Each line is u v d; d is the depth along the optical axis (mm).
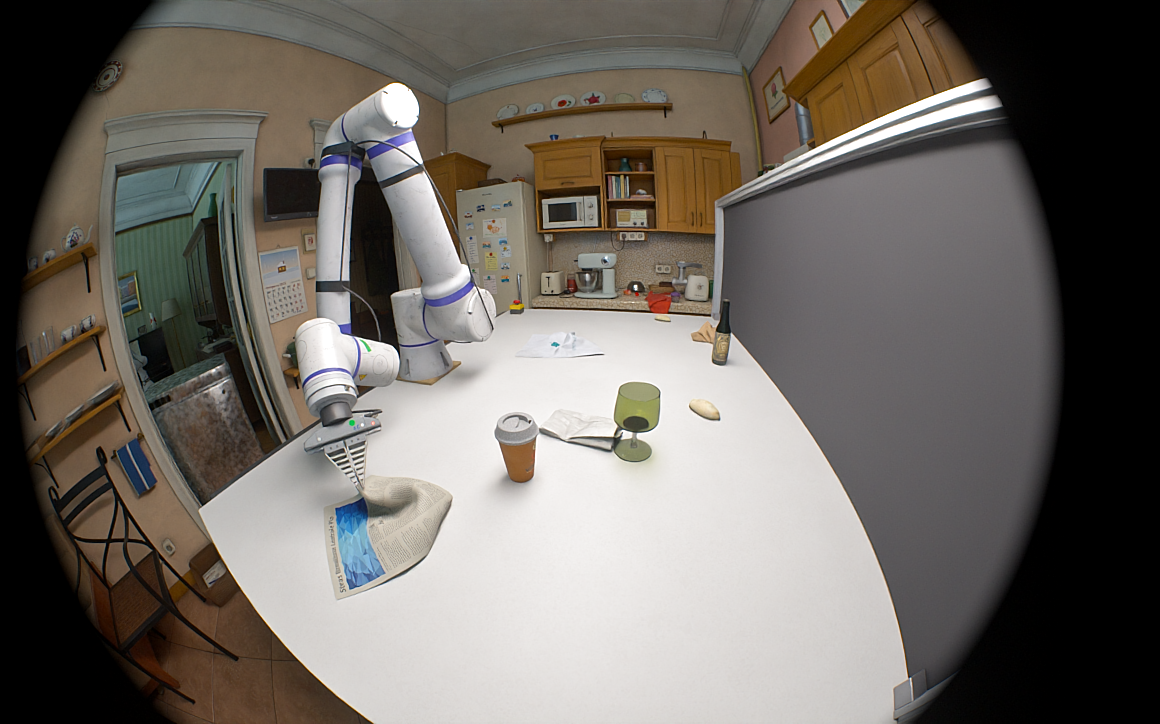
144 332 1658
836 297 451
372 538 360
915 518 143
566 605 297
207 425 989
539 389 883
